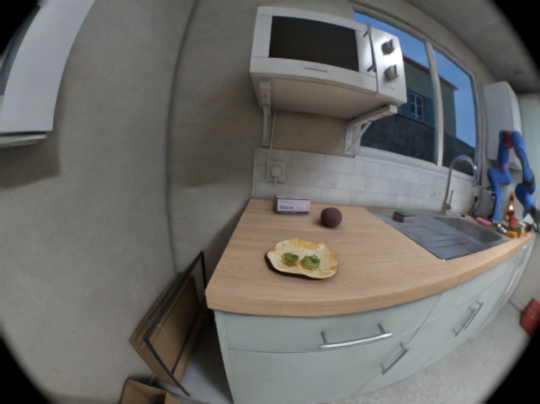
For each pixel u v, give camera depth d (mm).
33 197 158
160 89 619
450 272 234
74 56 167
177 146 781
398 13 529
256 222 518
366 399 416
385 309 256
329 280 268
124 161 499
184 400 418
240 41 659
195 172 806
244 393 366
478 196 765
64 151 243
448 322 292
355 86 378
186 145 779
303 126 749
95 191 376
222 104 736
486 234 445
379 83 368
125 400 193
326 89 436
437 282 220
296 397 373
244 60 685
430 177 762
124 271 498
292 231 470
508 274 275
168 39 535
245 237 415
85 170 329
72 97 222
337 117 734
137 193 594
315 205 765
